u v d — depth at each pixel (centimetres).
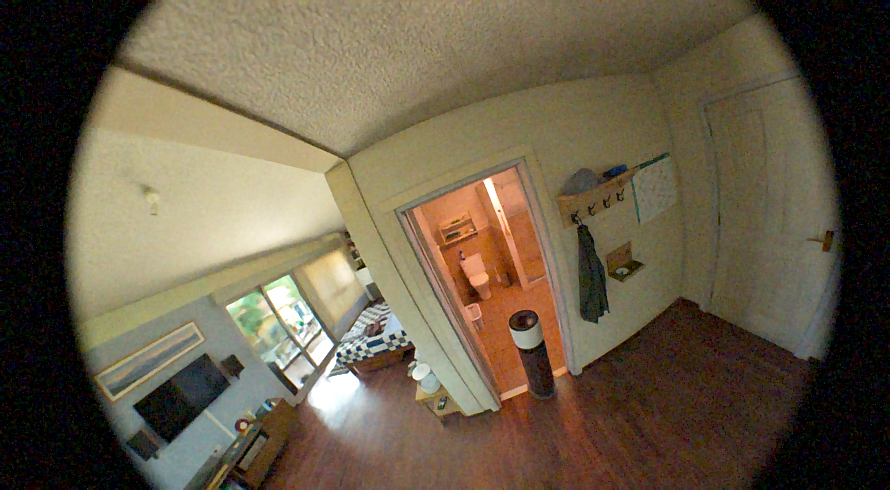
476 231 371.5
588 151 100.1
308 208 302.7
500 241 342.4
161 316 88.3
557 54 60.0
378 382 231.5
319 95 42.1
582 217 107.1
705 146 74.6
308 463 115.5
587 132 97.5
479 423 135.6
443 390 139.4
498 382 172.8
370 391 217.1
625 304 127.6
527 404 136.2
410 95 64.7
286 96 35.1
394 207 100.3
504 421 129.2
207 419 87.4
